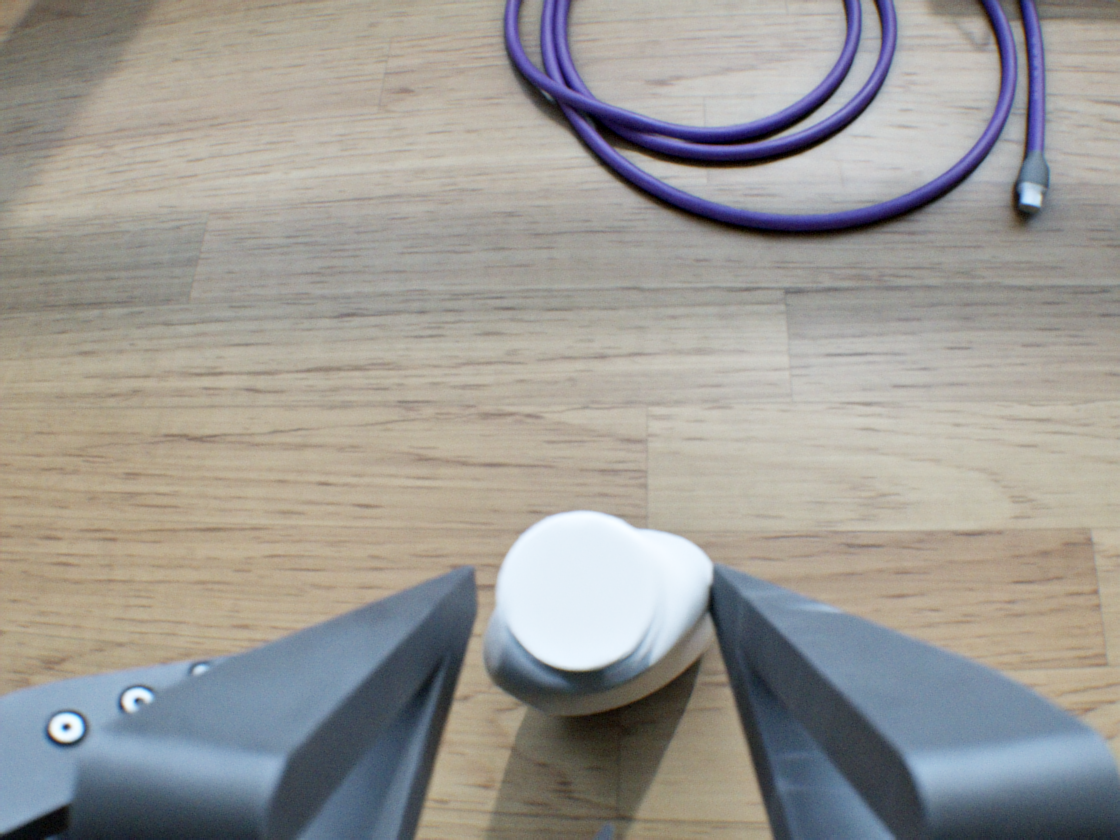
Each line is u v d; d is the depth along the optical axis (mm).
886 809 72
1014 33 303
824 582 241
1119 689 219
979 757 67
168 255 311
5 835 94
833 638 99
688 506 254
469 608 139
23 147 345
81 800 67
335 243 303
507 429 269
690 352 271
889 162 288
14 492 283
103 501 278
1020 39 301
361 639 102
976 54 301
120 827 66
